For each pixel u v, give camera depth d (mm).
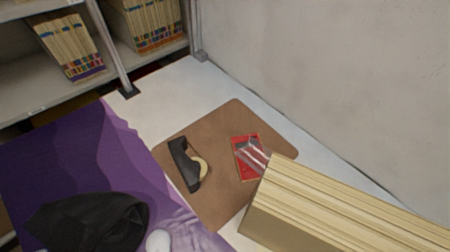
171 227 515
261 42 653
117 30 988
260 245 505
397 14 386
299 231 318
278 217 314
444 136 438
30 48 914
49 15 684
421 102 432
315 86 588
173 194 562
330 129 633
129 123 686
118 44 1015
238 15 651
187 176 530
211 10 737
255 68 736
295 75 624
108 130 665
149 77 817
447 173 469
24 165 581
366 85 487
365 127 547
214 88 806
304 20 512
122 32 953
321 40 508
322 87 576
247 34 668
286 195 333
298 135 703
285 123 729
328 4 458
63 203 514
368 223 316
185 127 688
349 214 321
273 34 603
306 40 539
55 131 650
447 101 404
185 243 496
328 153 670
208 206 547
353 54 475
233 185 585
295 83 640
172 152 567
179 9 958
